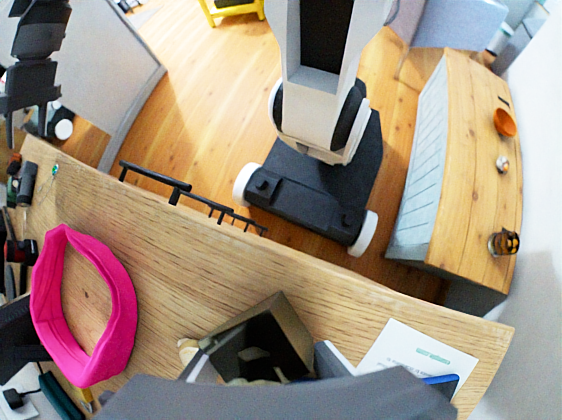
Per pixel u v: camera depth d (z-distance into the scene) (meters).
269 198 0.810
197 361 0.083
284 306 0.117
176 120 1.190
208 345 0.092
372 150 0.832
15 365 0.086
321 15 0.212
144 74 1.152
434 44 0.717
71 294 0.160
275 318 0.091
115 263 0.145
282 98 0.358
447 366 0.108
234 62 1.212
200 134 1.143
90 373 0.096
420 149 0.812
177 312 0.142
